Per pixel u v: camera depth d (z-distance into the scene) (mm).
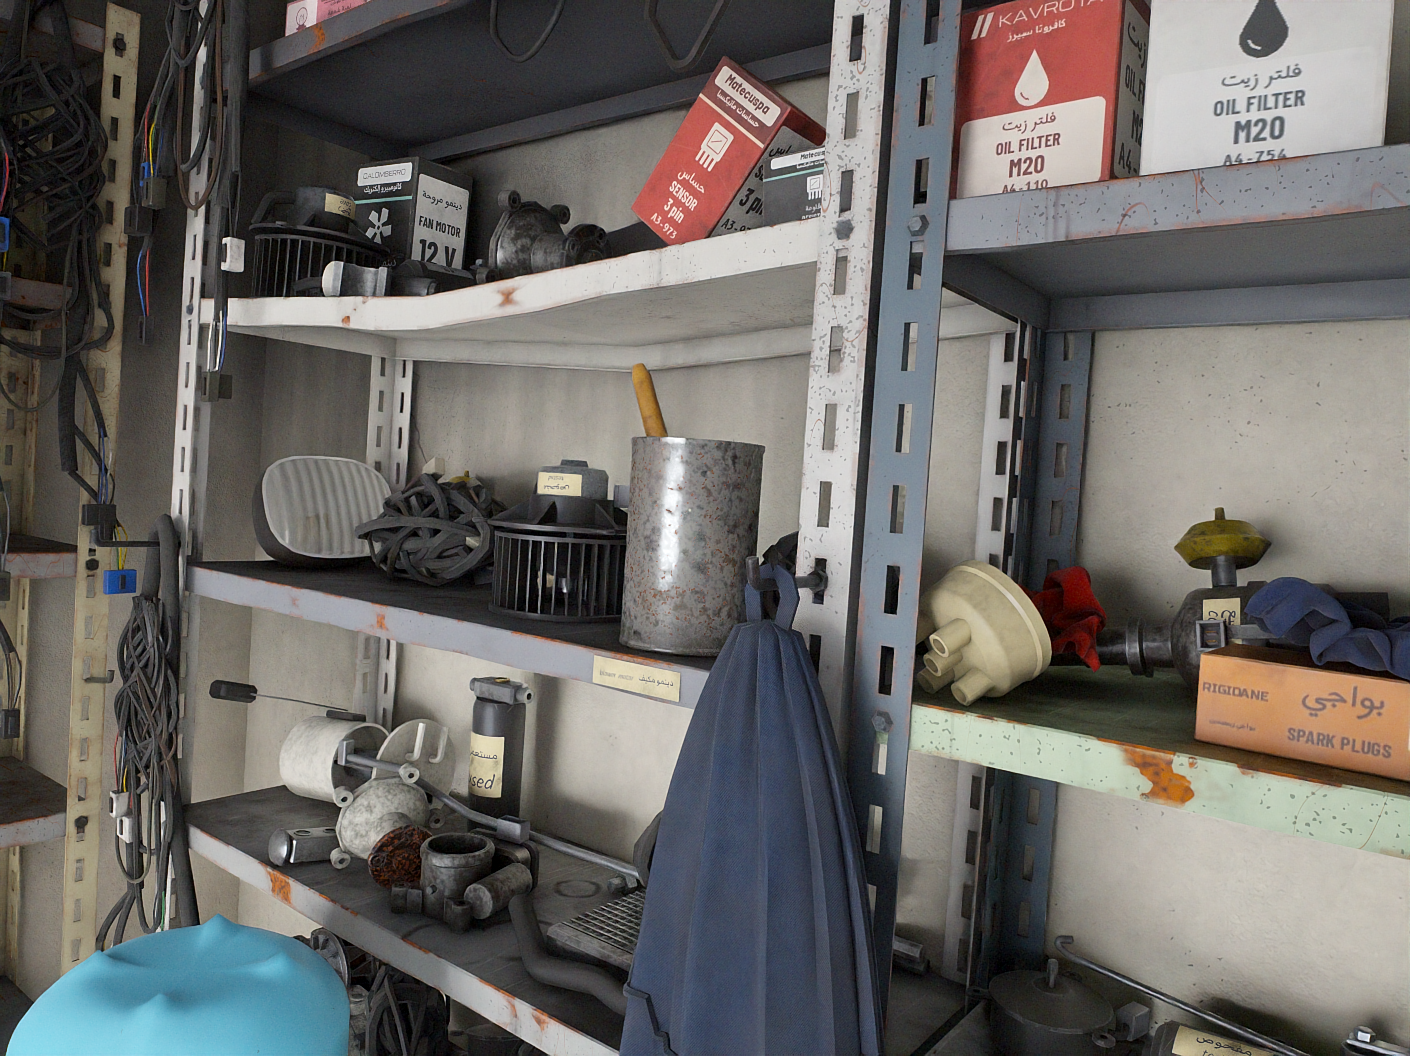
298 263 1117
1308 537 759
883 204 639
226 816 1200
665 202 808
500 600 936
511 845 1026
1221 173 514
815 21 957
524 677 1281
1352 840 475
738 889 593
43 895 1459
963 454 929
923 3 613
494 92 1188
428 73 1143
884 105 631
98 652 1220
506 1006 832
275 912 1632
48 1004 725
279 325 1074
